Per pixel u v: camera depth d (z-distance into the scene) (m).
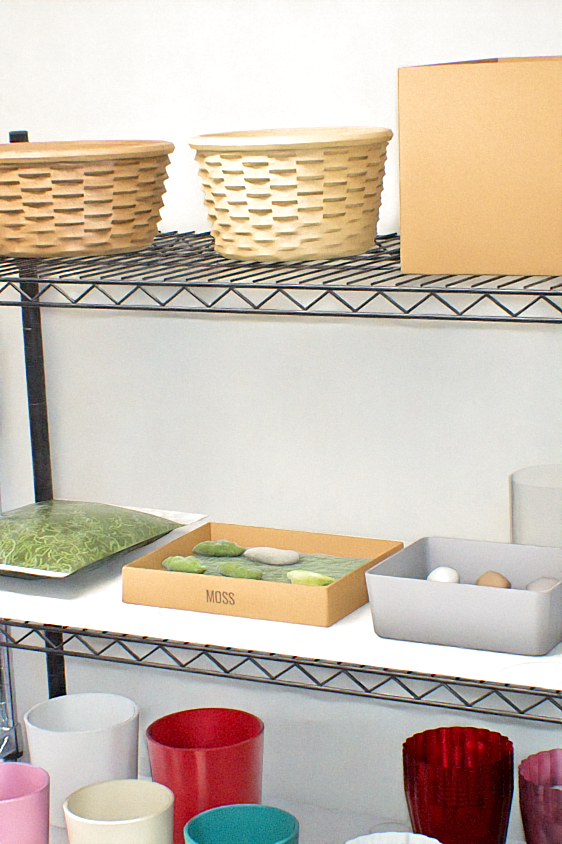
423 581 1.856
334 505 2.332
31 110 2.433
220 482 2.406
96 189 2.053
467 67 1.723
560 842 2.065
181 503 2.442
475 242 1.752
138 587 2.050
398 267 1.852
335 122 2.228
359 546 2.132
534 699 2.252
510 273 1.743
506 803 2.150
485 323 2.187
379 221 2.226
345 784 2.406
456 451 2.237
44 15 2.395
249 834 2.133
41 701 2.621
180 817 2.288
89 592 2.113
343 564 2.094
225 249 1.979
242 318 2.343
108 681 2.557
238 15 2.262
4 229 2.090
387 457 2.283
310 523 2.354
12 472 2.565
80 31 2.374
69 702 2.469
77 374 2.481
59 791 2.359
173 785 2.280
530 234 1.727
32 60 2.417
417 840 2.050
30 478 2.553
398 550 2.091
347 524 2.329
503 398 2.195
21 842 2.193
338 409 2.303
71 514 2.208
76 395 2.488
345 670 1.840
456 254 1.762
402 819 2.375
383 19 2.173
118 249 2.084
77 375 2.481
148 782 2.210
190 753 2.257
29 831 2.197
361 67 2.198
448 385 2.225
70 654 1.998
